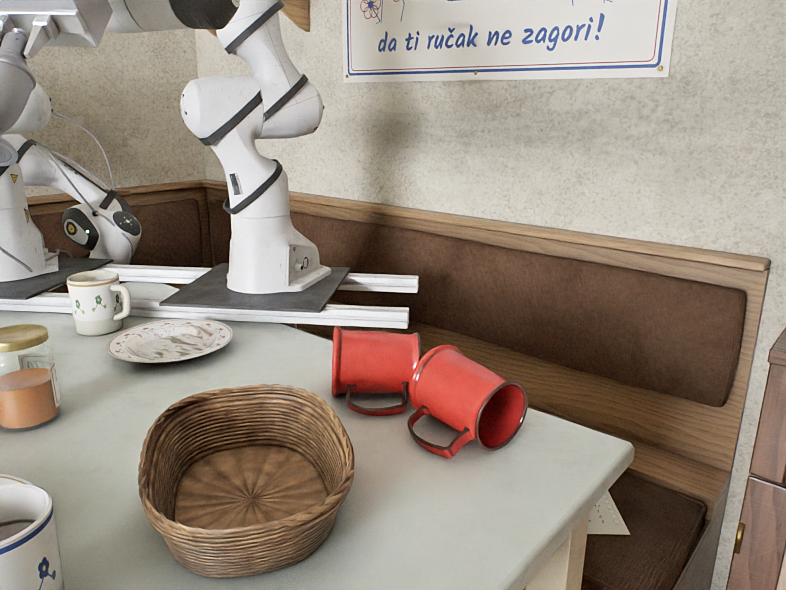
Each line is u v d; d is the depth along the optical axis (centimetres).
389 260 158.9
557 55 125.4
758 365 114.6
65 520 59.5
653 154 118.3
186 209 202.4
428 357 76.1
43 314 116.2
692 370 116.8
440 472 67.7
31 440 73.3
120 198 158.3
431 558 54.9
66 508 61.2
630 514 107.9
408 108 152.4
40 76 167.9
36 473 66.9
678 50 111.7
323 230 173.2
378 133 160.2
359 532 58.1
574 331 130.3
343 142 168.6
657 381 121.6
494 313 142.6
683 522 106.0
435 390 73.4
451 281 148.3
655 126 117.0
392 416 79.6
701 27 108.6
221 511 60.0
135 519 59.7
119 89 184.7
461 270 145.9
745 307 112.0
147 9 68.9
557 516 60.6
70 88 174.3
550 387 141.6
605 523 104.9
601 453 71.6
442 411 72.8
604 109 122.3
